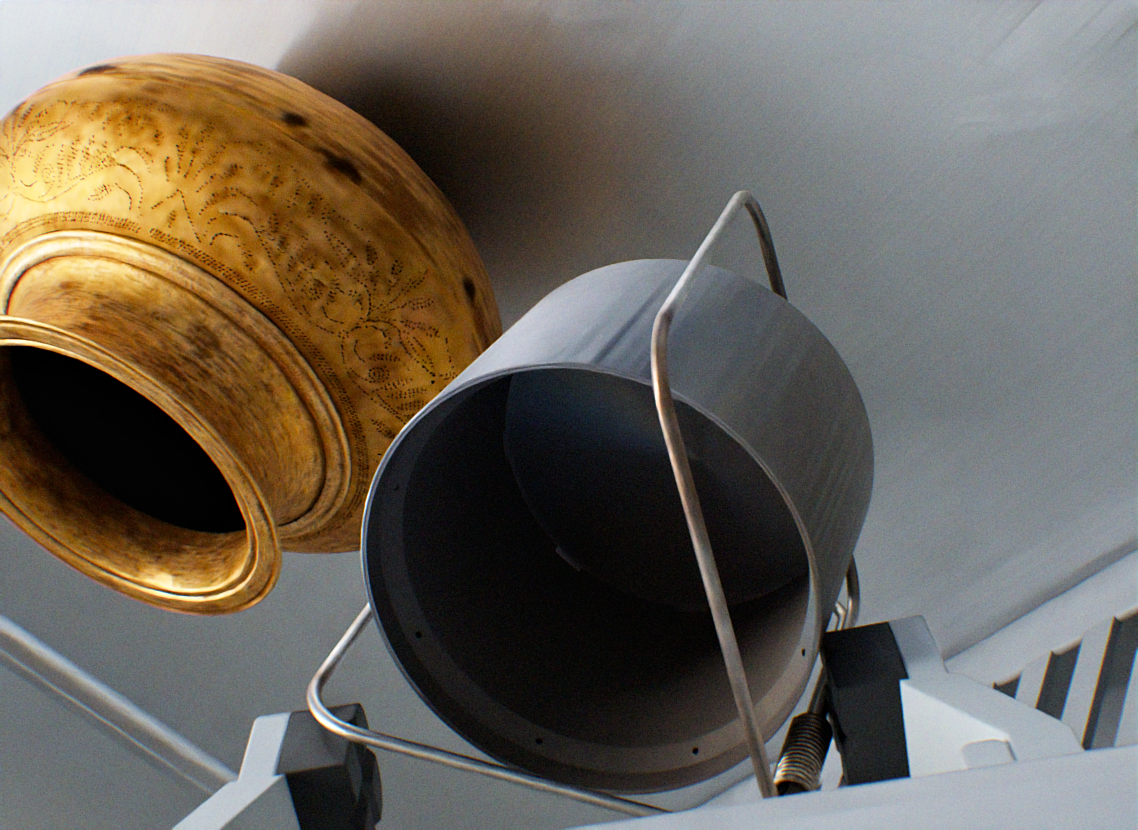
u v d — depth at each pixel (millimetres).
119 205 379
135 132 376
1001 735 201
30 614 723
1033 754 196
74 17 463
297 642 645
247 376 384
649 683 252
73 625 714
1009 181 374
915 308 410
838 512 224
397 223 381
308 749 223
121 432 485
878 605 490
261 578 397
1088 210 371
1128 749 183
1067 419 414
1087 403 408
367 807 228
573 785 215
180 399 361
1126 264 376
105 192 379
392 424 395
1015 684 484
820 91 379
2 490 421
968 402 423
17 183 394
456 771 662
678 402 264
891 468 450
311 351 383
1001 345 407
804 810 181
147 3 447
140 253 380
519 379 271
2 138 400
